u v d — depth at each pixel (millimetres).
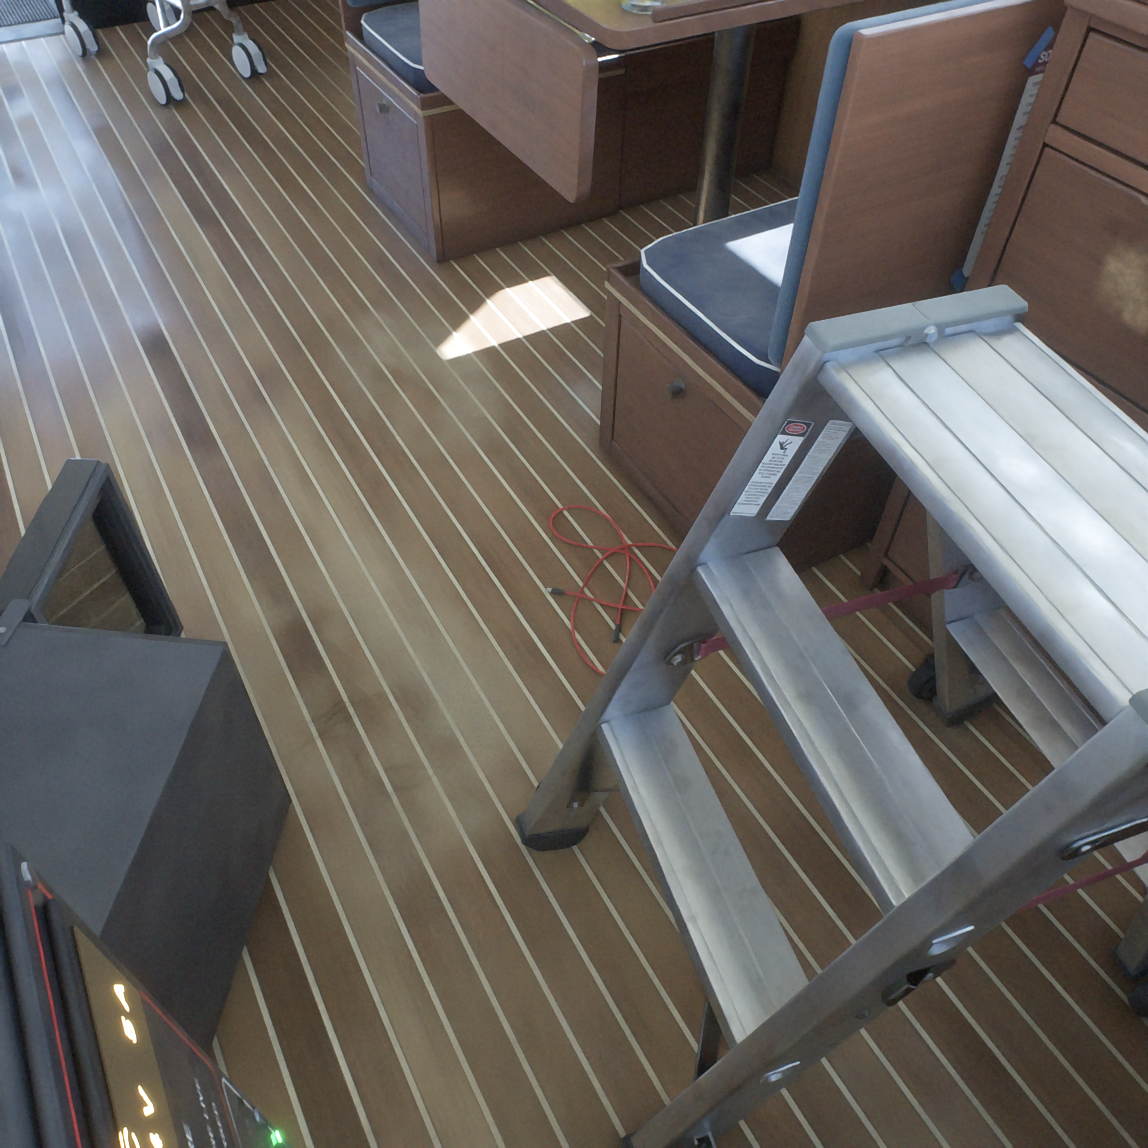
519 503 1751
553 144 1552
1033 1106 1094
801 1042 797
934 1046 1136
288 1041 1130
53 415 1903
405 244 2365
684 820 1013
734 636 881
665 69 2270
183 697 994
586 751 1130
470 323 2138
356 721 1431
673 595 962
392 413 1921
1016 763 1397
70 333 2093
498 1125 1074
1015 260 1136
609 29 1368
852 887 1267
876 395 760
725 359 1398
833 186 1062
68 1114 161
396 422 1902
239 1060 1116
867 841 742
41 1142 156
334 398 1951
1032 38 1066
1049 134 1040
